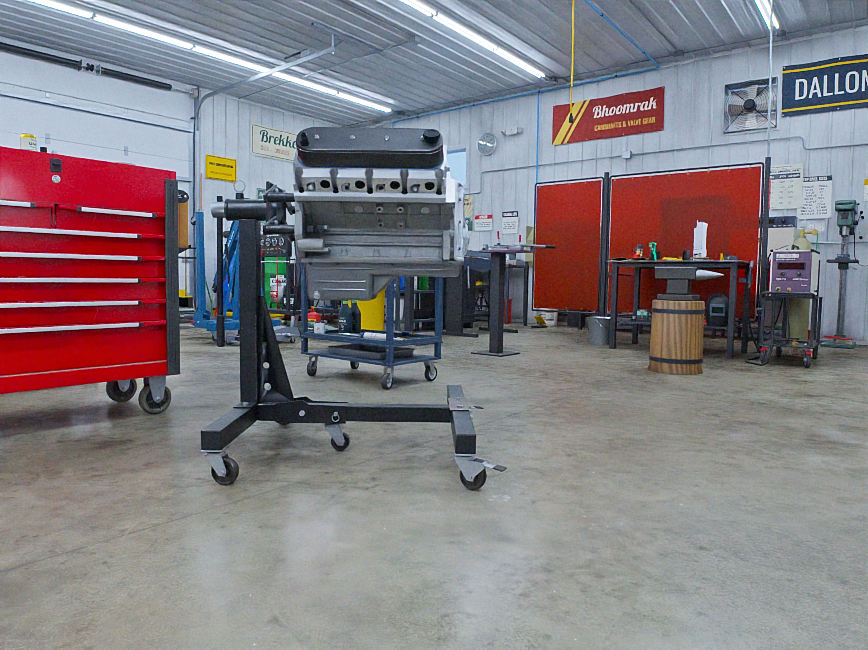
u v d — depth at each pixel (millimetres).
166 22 6704
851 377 4132
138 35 7041
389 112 10460
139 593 1162
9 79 7060
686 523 1565
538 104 8936
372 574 1274
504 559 1355
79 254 2360
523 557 1366
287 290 7640
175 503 1645
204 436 1766
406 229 2027
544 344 6103
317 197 1893
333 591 1199
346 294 2054
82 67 7721
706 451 2252
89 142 7824
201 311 6120
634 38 7018
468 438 1782
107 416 2646
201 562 1304
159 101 8591
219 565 1294
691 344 4171
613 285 5754
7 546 1335
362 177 1850
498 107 9480
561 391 3481
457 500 1723
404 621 1096
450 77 8588
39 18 6496
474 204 9875
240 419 1956
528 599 1180
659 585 1236
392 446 2275
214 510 1605
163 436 2339
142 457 2058
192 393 3225
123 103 8186
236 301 6141
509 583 1244
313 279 2043
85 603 1114
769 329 6655
